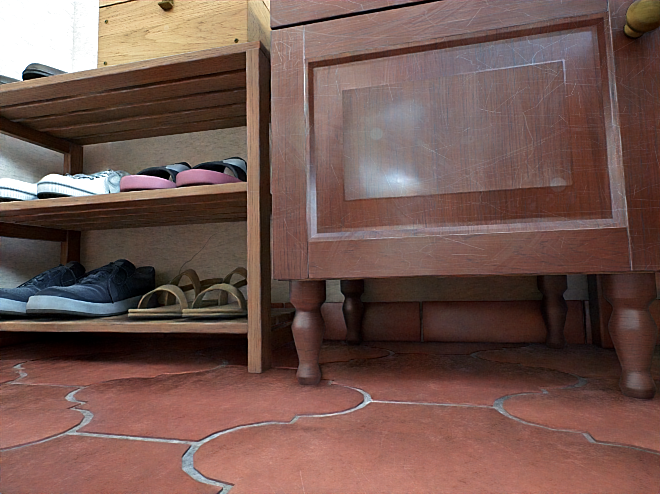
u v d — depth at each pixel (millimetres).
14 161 948
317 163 504
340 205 487
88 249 1052
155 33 729
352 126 490
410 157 471
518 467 283
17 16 970
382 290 864
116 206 714
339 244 481
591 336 755
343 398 455
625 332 433
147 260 1007
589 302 752
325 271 483
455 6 471
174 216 852
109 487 269
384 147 479
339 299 885
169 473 286
